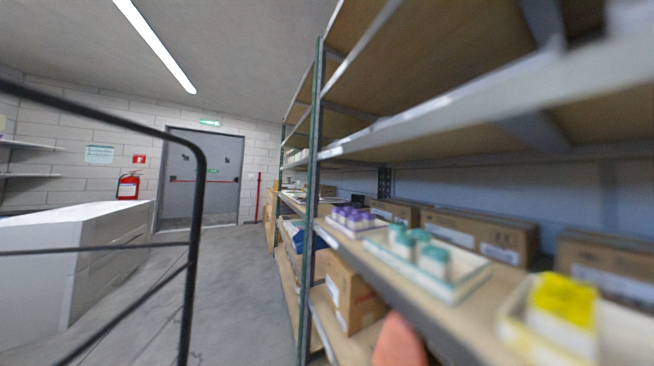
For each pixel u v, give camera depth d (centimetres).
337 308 43.9
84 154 163.6
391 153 47.6
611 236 25.6
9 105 140.1
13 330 64.3
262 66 128.4
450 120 16.8
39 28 99.8
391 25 30.6
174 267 122.0
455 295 18.8
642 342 14.7
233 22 92.1
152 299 90.6
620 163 27.8
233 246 160.8
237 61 123.6
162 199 195.9
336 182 126.4
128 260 111.0
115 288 98.3
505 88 13.2
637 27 9.7
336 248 37.4
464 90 19.1
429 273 22.2
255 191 243.6
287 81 147.6
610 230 28.2
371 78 46.9
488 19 28.9
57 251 41.5
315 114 61.4
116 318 28.2
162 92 174.7
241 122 236.6
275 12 85.7
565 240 23.2
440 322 16.5
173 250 148.8
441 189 54.3
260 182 247.5
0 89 15.6
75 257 73.1
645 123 19.6
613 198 28.1
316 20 89.4
